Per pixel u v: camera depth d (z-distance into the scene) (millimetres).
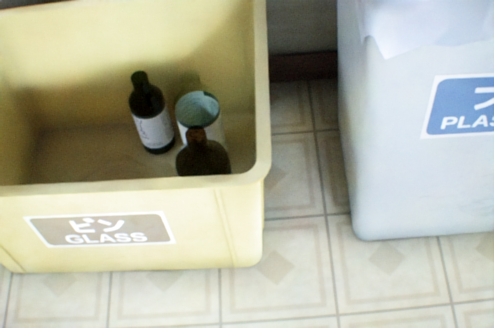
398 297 789
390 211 766
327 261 827
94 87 926
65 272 845
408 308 779
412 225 800
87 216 695
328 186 895
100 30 837
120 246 766
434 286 793
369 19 499
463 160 672
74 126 990
